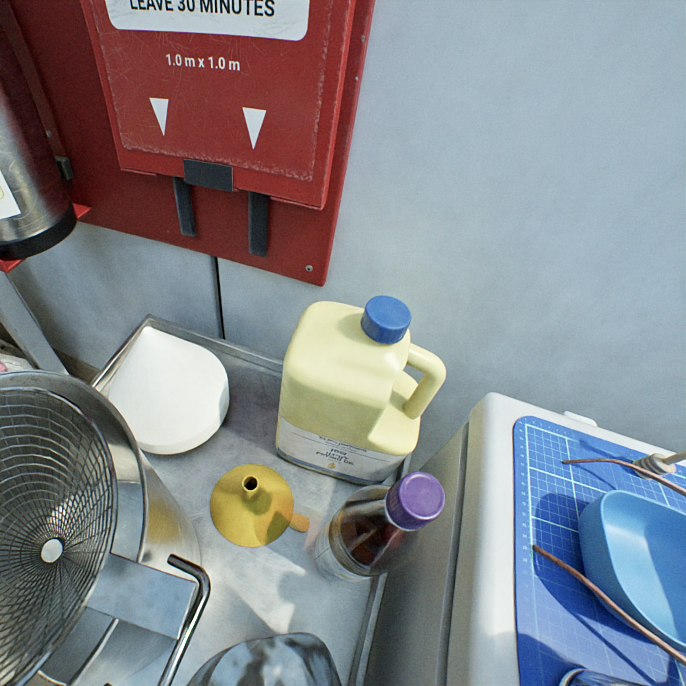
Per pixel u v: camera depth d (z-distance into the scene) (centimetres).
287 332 64.6
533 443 32.2
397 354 34.4
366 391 34.2
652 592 23.3
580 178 30.2
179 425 49.0
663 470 28.1
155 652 30.6
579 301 39.0
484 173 33.8
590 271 35.9
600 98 25.6
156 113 37.8
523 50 25.4
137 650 23.7
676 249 30.9
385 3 26.5
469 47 26.6
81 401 30.0
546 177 31.4
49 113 44.7
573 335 42.5
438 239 41.4
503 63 26.5
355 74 30.3
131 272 68.9
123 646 20.2
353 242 46.4
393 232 43.1
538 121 28.4
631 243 32.1
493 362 51.5
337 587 41.4
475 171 34.0
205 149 39.4
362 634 36.9
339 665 35.6
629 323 38.1
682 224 29.3
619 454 31.6
